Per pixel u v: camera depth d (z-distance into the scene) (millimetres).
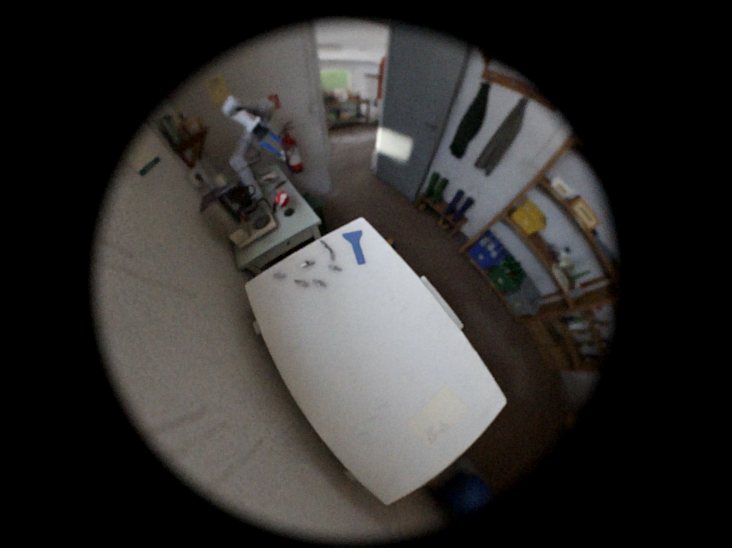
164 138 240
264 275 503
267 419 290
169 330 187
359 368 387
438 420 313
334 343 415
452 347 401
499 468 539
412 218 1738
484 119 660
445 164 1313
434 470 238
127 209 123
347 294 474
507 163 765
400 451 280
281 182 933
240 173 671
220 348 312
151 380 100
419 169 1440
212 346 289
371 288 482
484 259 1282
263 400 332
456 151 1074
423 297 468
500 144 659
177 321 218
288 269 512
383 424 320
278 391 421
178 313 230
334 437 304
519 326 1169
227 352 329
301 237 811
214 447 122
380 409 339
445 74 483
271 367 482
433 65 468
